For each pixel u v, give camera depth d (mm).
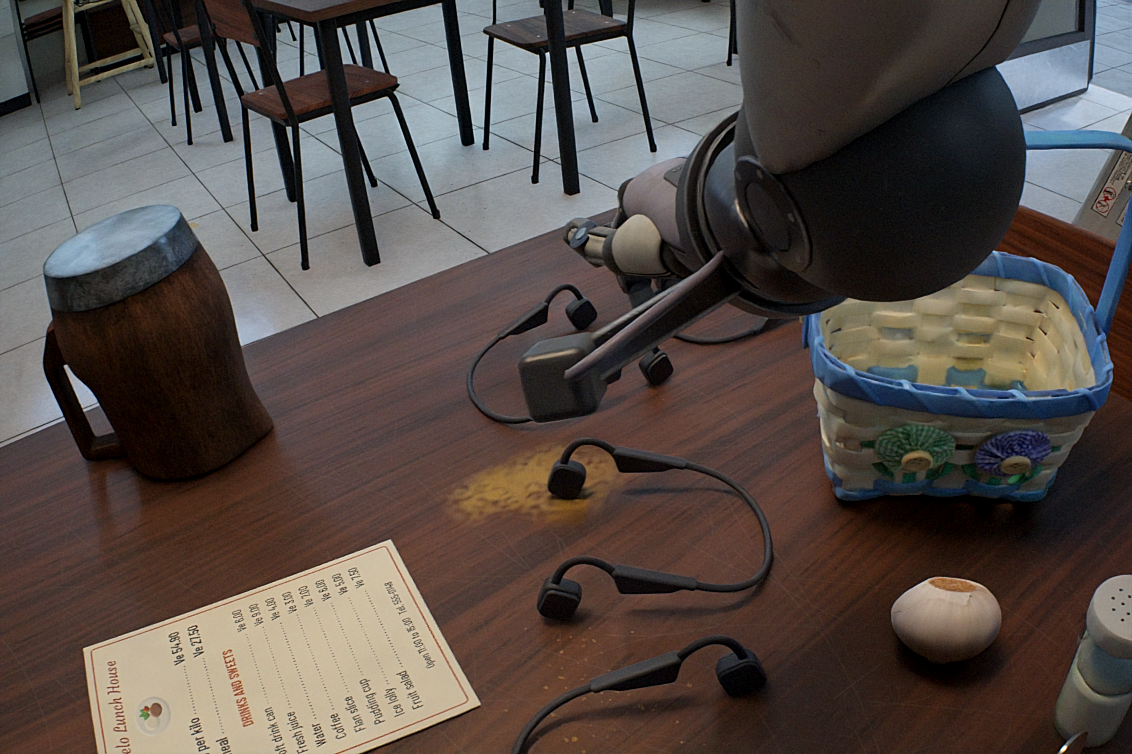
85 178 3832
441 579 569
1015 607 495
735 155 221
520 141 3502
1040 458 508
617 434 676
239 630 541
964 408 487
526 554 581
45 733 475
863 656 484
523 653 514
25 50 5219
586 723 469
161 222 631
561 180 3127
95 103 5072
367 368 784
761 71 182
